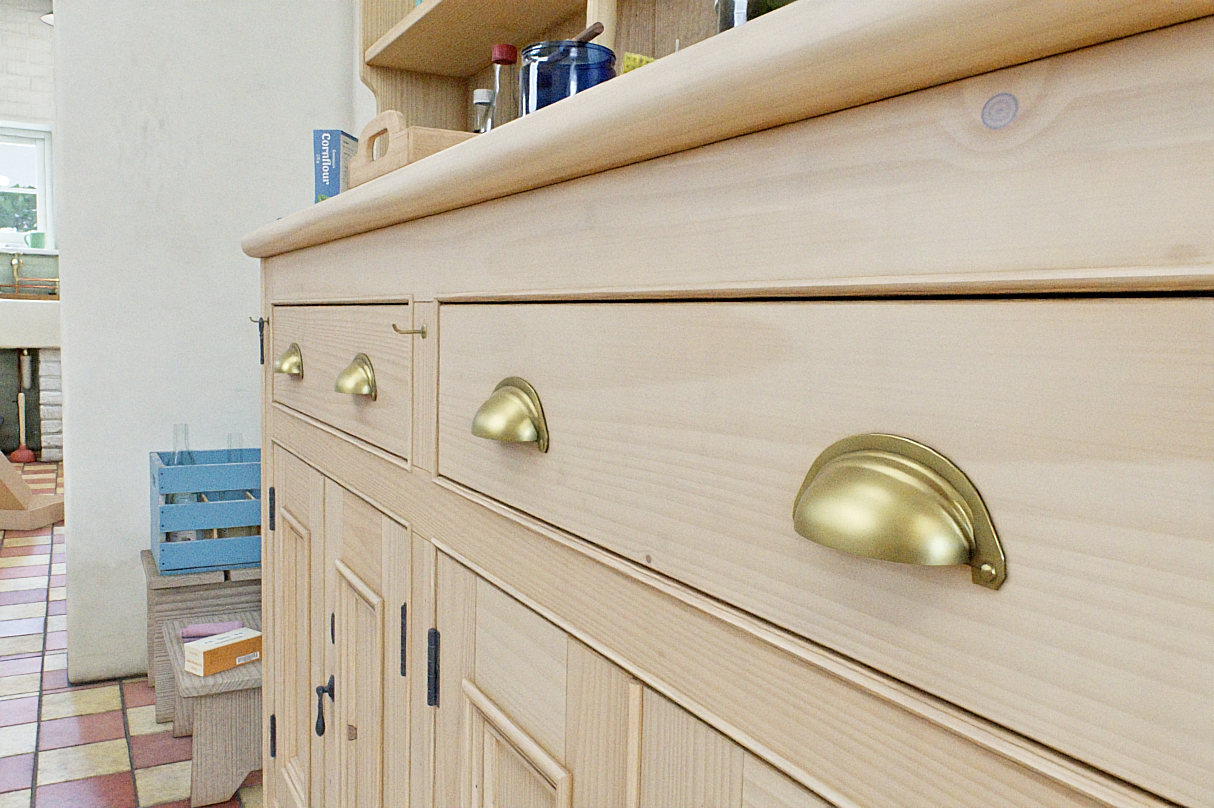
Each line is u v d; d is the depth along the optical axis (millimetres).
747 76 394
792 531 419
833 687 398
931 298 774
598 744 578
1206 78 263
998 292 325
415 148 870
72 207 2092
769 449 431
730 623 454
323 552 1200
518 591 676
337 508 1139
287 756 1441
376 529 995
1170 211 273
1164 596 276
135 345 2172
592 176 572
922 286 348
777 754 429
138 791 1705
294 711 1427
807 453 409
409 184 780
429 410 841
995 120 323
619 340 547
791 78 374
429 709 856
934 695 359
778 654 428
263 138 2262
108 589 2187
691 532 487
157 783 1735
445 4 1236
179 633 1865
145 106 2142
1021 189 315
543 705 646
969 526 332
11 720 1984
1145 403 280
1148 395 279
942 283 340
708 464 473
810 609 409
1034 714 314
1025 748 318
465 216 755
